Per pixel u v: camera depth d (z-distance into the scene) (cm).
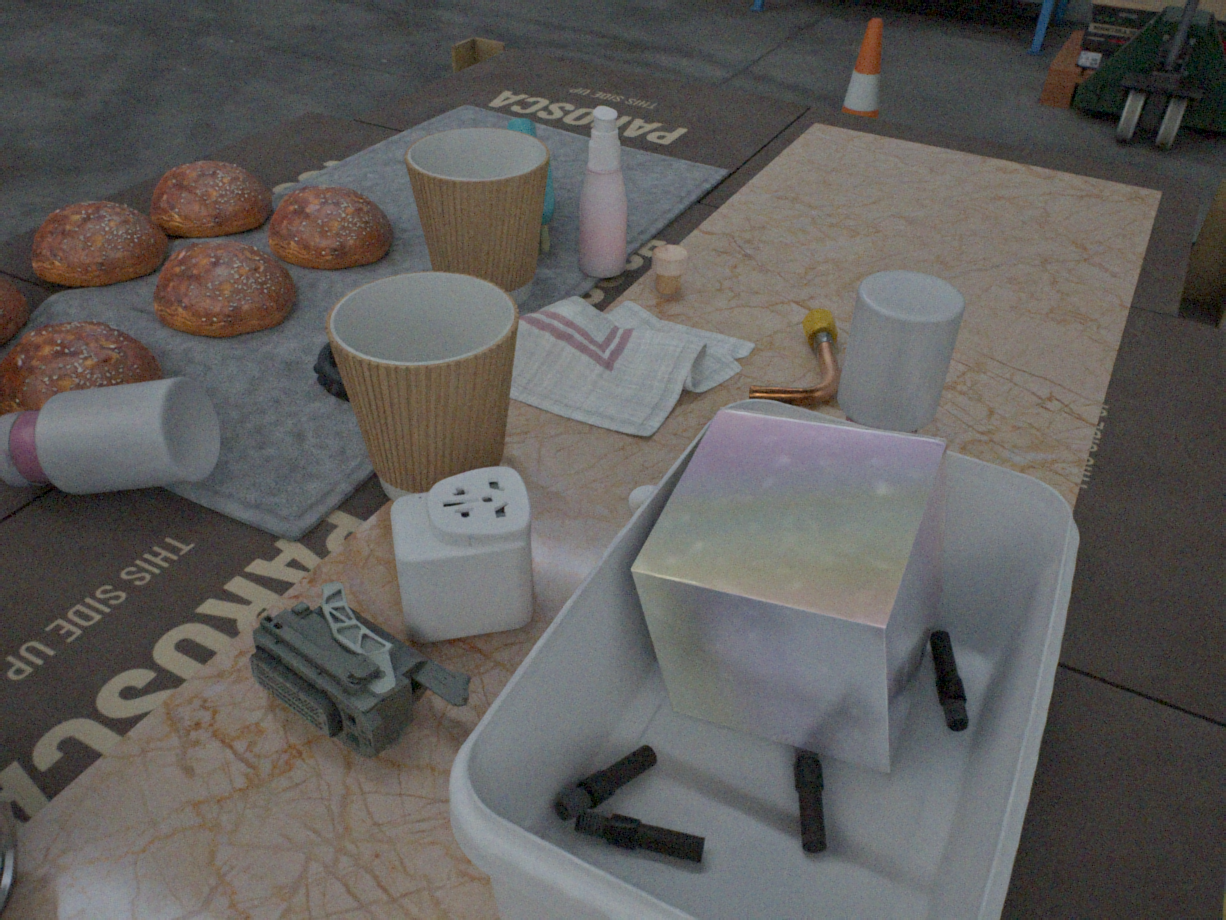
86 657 49.3
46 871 40.5
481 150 76.1
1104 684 49.3
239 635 50.5
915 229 89.6
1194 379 71.3
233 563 54.6
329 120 108.1
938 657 48.8
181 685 48.0
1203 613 53.3
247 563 54.7
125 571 54.0
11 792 43.3
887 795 43.8
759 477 42.6
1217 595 54.3
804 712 42.2
